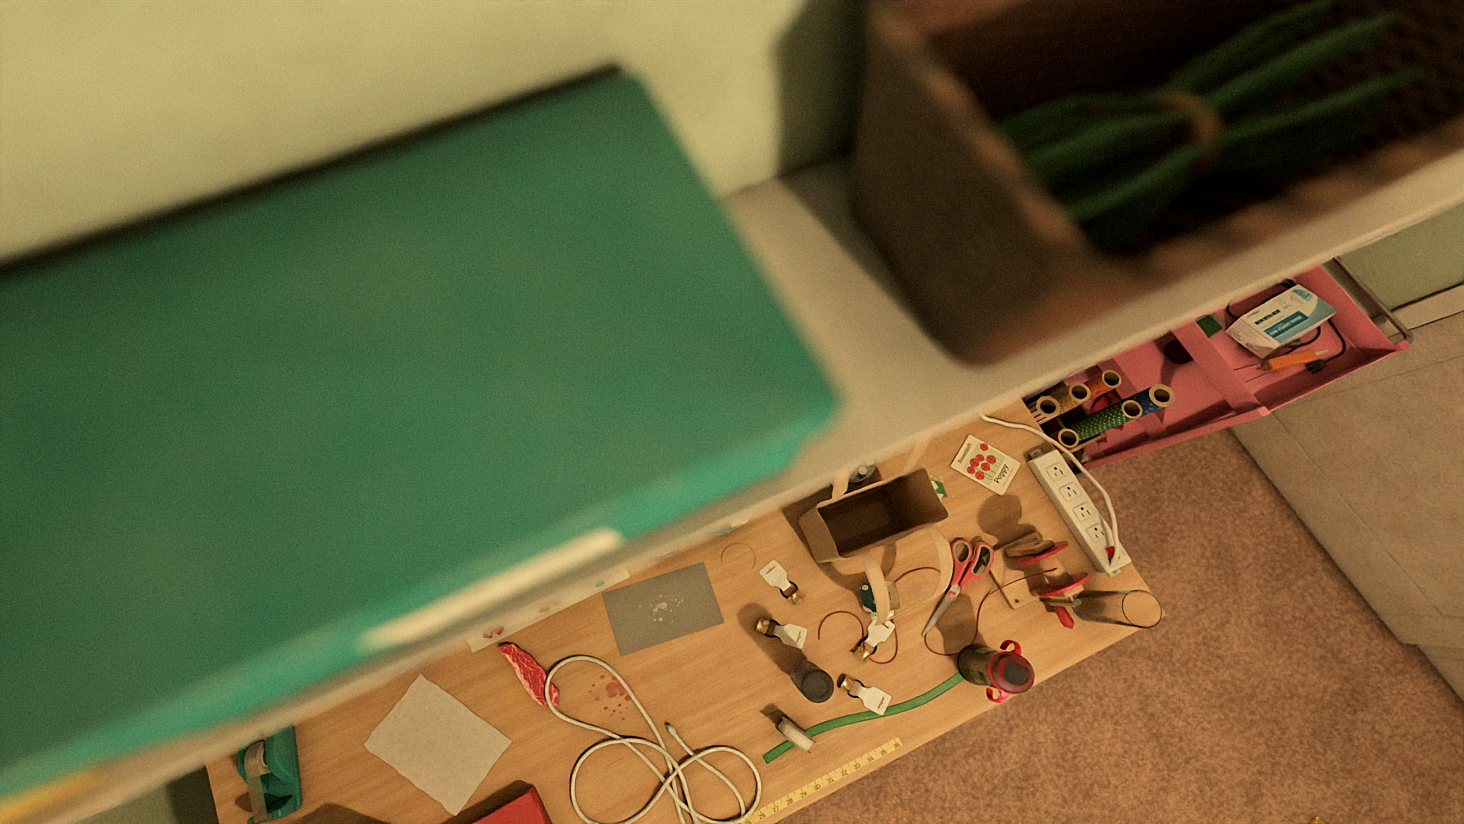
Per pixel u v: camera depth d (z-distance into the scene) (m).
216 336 0.200
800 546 1.236
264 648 0.173
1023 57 0.311
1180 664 2.032
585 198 0.218
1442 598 1.884
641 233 0.215
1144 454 2.241
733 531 1.242
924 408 0.323
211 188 0.219
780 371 0.201
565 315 0.205
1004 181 0.211
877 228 0.325
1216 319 1.603
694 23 0.240
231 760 1.101
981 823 1.883
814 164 0.367
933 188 0.256
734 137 0.315
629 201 0.218
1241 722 1.986
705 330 0.204
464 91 0.226
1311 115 0.297
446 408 0.194
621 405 0.196
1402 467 1.815
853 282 0.344
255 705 0.251
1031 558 1.110
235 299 0.204
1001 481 1.282
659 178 0.221
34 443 0.188
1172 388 1.878
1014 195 0.209
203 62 0.181
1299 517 2.173
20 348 0.197
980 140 0.216
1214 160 0.308
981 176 0.219
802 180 0.363
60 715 0.167
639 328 0.204
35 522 0.181
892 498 1.266
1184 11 0.337
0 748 0.164
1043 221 0.206
